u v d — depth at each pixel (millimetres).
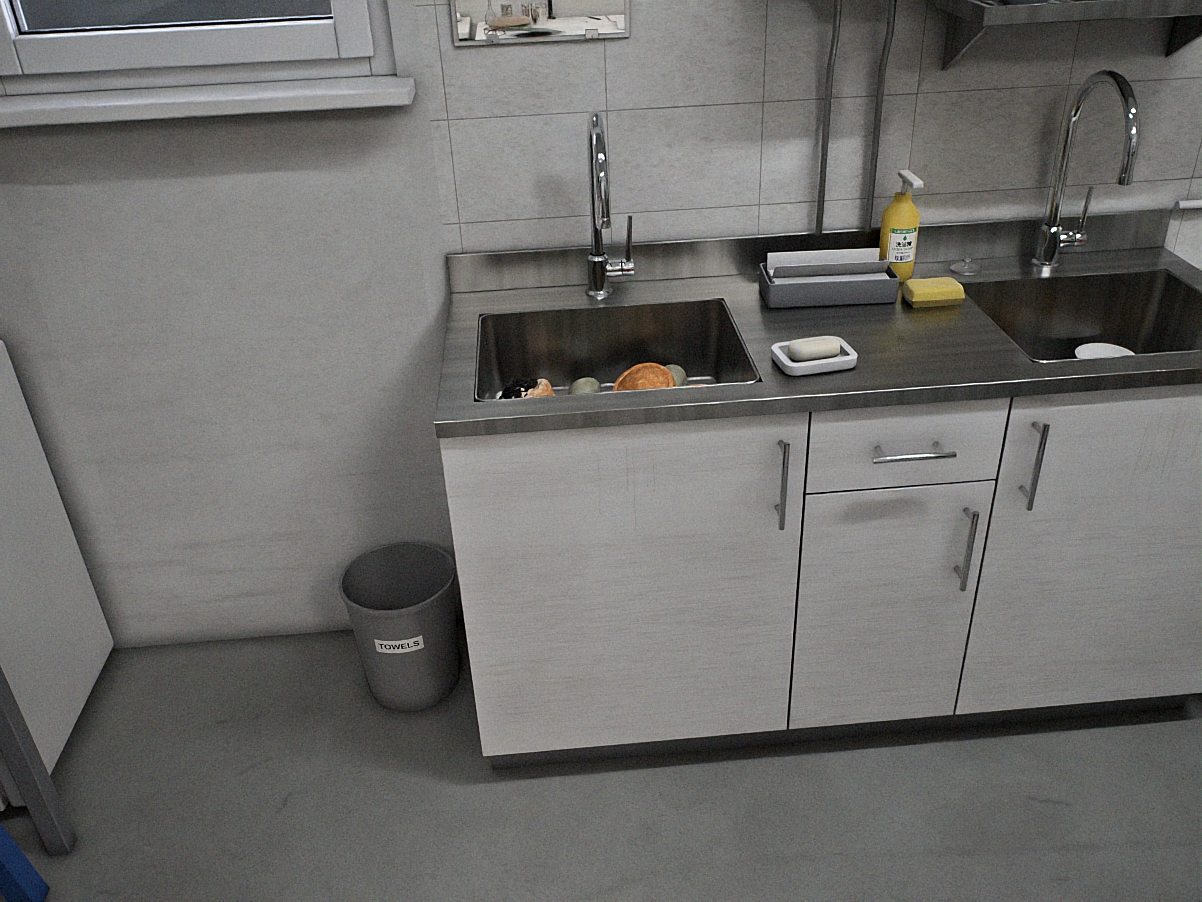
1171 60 2016
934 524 1853
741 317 1965
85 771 2193
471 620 1876
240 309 2116
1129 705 2218
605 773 2137
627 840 1993
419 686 2273
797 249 2135
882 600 1933
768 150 2040
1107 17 1702
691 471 1753
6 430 2054
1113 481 1837
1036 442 1781
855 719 2086
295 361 2184
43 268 2040
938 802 2043
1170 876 1883
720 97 1981
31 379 2156
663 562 1846
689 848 1972
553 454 1714
